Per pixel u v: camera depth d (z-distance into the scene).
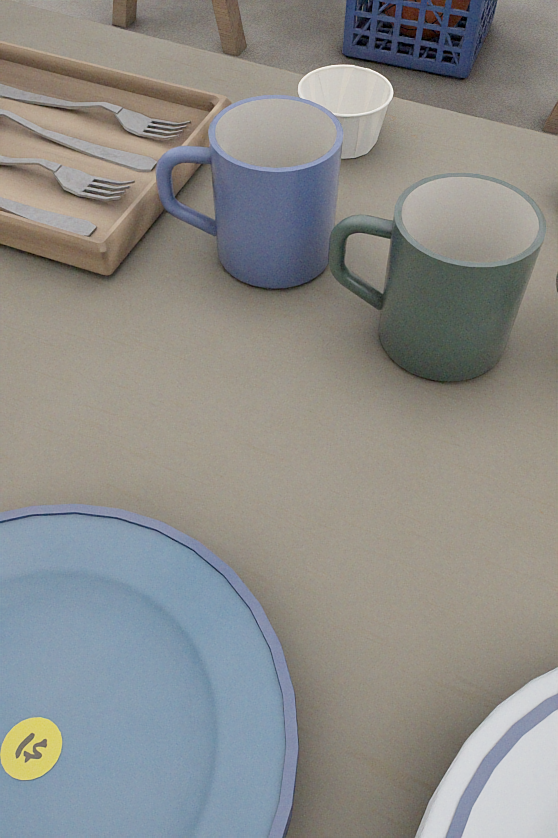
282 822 0.310
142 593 0.376
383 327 0.497
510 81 2.170
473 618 0.398
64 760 0.337
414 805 0.345
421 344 0.472
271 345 0.512
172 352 0.507
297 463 0.455
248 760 0.328
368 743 0.361
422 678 0.379
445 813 0.302
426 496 0.442
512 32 2.335
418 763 0.356
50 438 0.464
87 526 0.392
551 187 0.618
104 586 0.381
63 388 0.488
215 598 0.370
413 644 0.390
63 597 0.382
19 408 0.478
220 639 0.360
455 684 0.378
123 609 0.378
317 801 0.346
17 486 0.444
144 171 0.616
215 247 0.571
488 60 2.237
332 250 0.480
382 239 0.578
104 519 0.394
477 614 0.400
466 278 0.425
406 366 0.492
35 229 0.537
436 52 2.232
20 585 0.381
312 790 0.349
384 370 0.500
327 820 0.341
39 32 0.757
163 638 0.369
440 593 0.406
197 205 0.600
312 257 0.529
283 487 0.445
